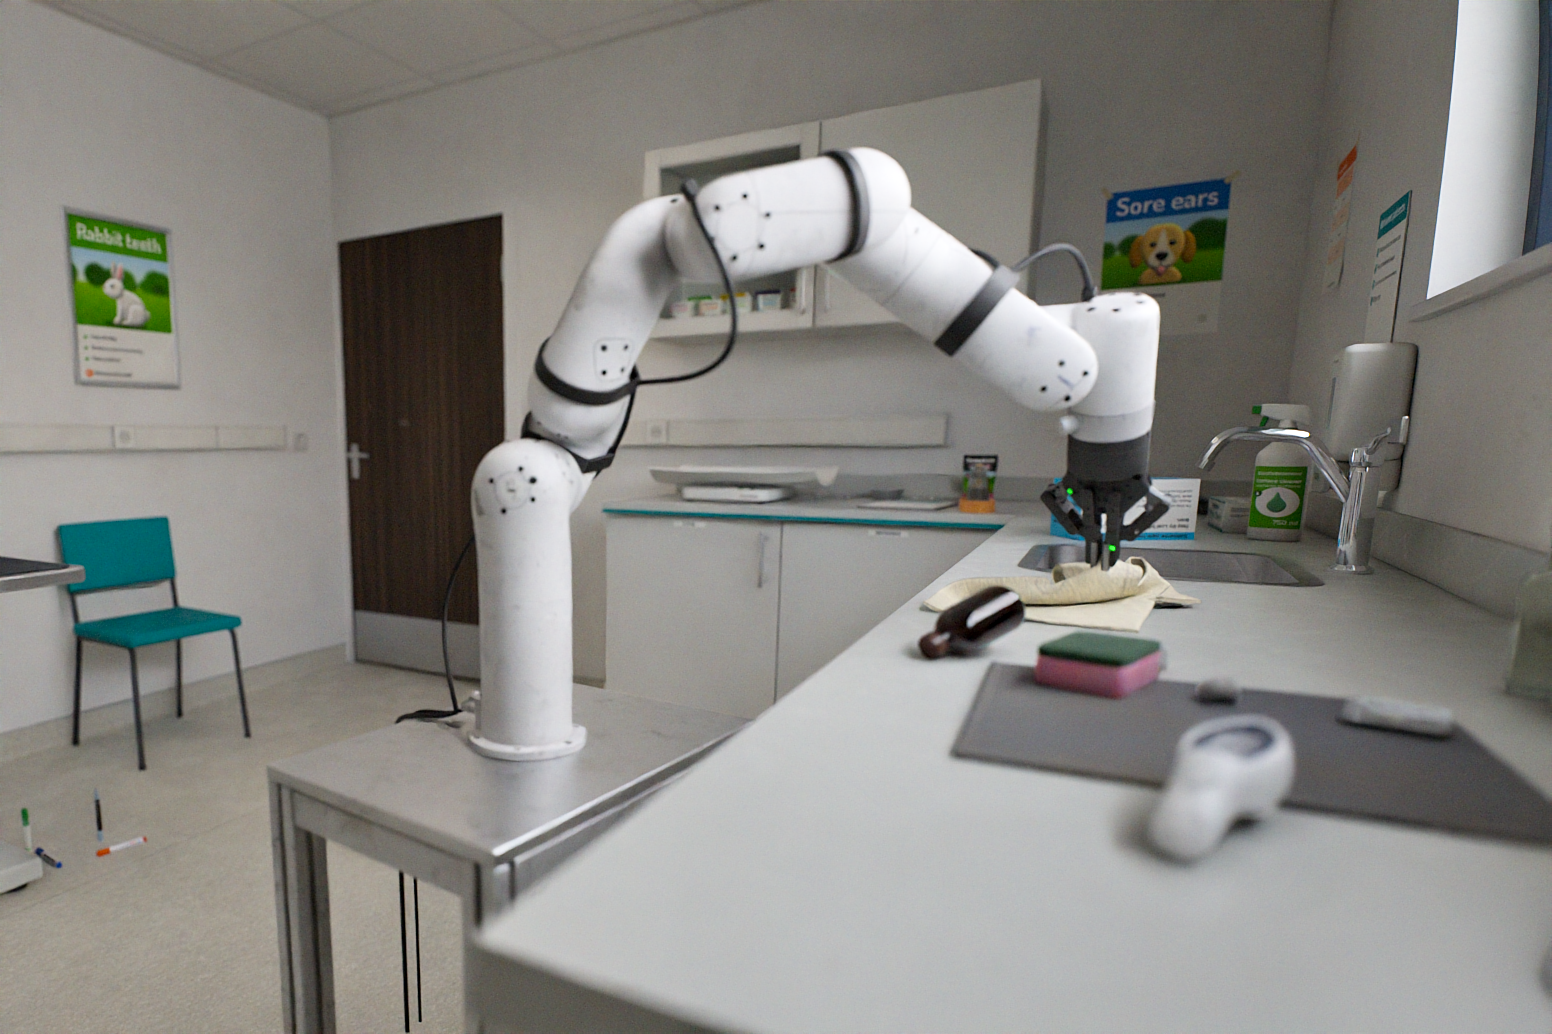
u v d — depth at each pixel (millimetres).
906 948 358
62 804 2801
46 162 3133
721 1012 319
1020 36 2713
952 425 2971
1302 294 2424
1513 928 363
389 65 3624
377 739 972
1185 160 2545
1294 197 2431
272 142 3941
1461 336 1239
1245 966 341
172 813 2732
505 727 918
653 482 3580
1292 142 2417
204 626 3240
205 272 3713
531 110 3629
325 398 4335
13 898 2216
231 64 3595
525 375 3824
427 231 3987
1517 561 964
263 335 3992
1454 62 1344
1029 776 539
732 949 359
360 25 3270
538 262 3713
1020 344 822
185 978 1881
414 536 4276
